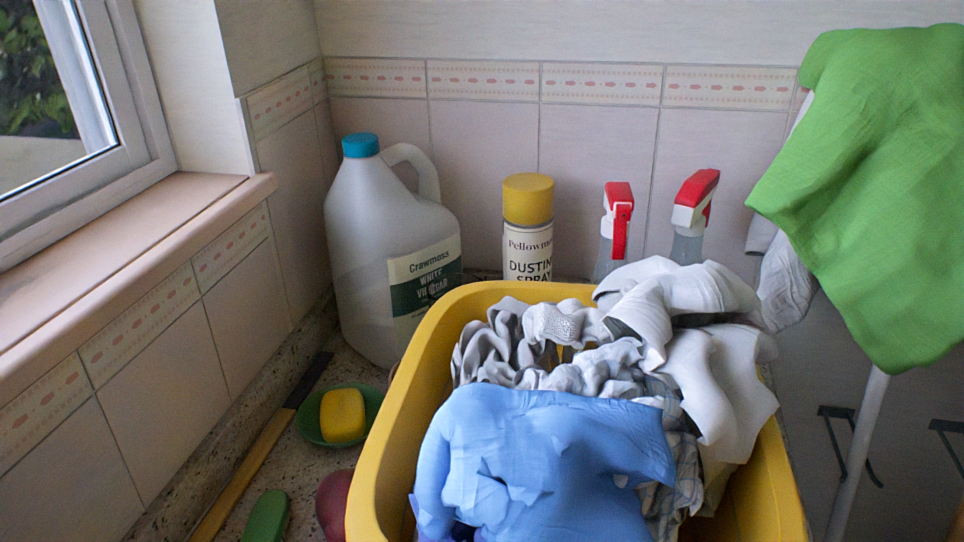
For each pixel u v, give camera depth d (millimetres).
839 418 982
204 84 698
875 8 709
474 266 987
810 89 757
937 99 643
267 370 788
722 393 474
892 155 665
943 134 652
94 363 530
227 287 704
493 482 377
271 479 715
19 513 473
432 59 845
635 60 794
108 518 560
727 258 886
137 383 581
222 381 711
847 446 1004
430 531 438
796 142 691
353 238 787
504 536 369
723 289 513
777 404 514
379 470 499
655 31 772
